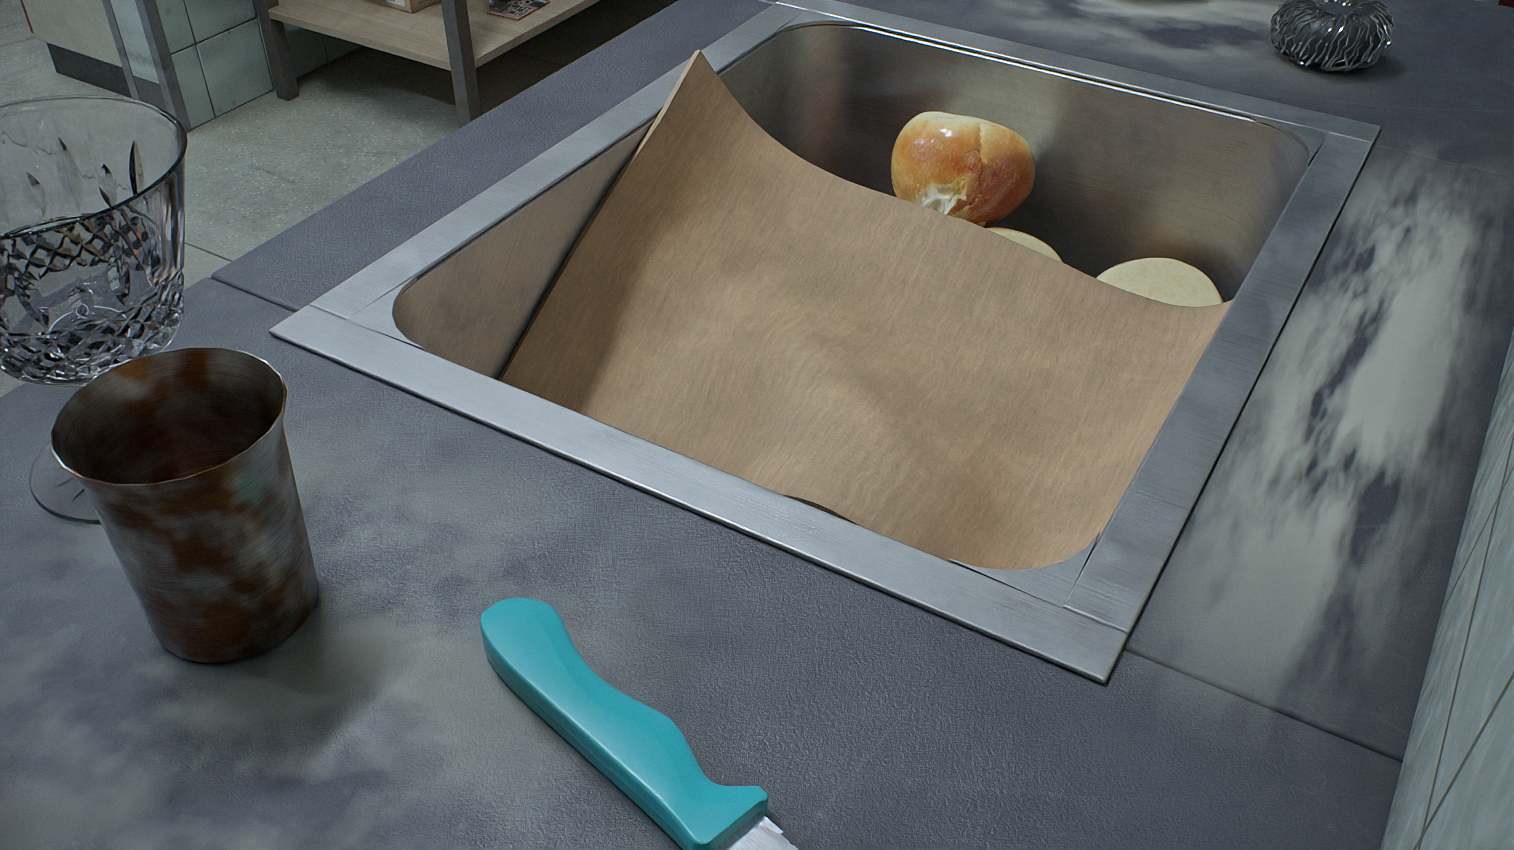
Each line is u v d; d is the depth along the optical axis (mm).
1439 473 531
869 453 649
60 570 480
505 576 480
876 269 812
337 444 537
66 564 482
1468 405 565
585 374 739
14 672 443
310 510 506
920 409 716
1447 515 511
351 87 2727
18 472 521
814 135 924
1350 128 762
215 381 443
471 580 479
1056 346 783
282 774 413
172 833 396
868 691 441
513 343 713
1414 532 504
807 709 435
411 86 2734
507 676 434
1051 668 449
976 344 784
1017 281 800
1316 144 746
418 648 453
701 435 719
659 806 391
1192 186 815
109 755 417
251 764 415
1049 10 902
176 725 427
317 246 655
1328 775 417
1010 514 682
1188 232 831
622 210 754
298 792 408
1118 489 682
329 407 556
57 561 484
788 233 823
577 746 417
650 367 758
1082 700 439
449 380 566
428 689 439
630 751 403
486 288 680
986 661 452
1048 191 867
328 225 671
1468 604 406
